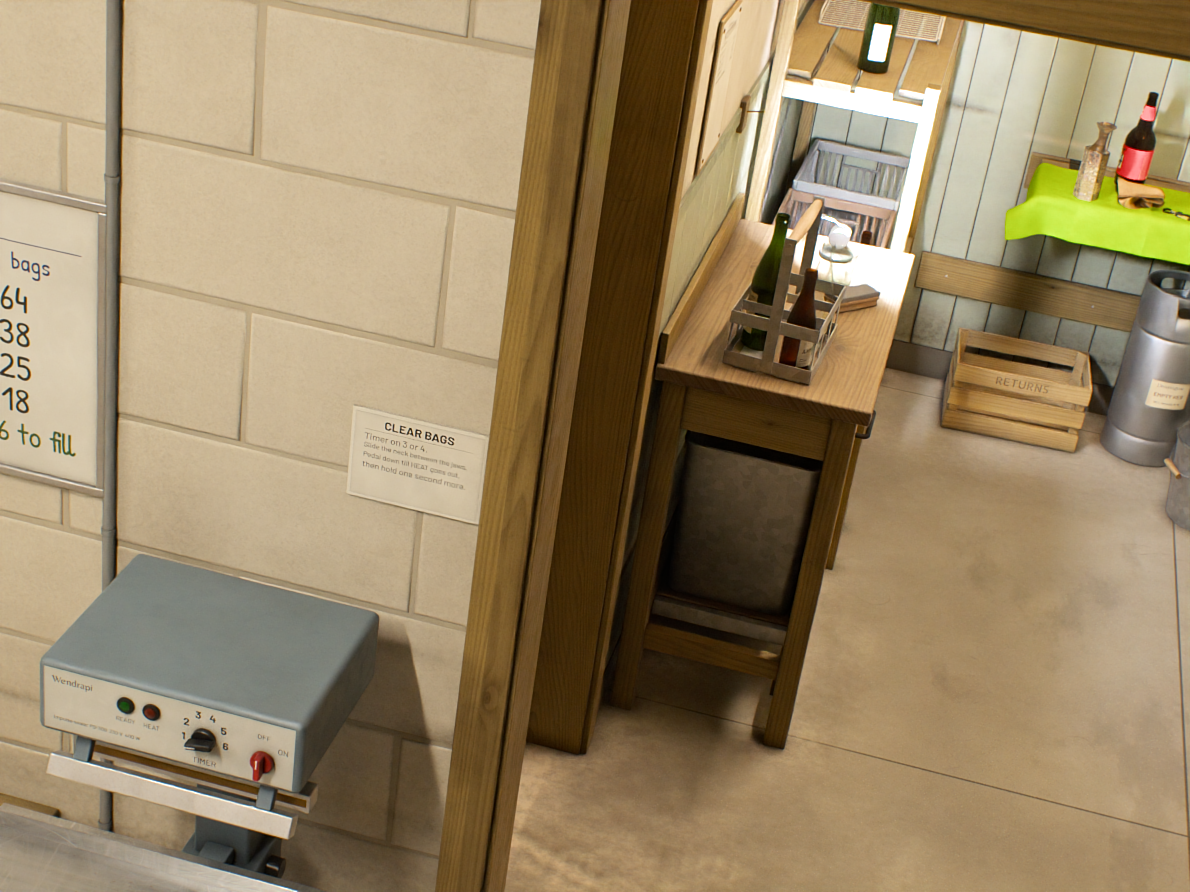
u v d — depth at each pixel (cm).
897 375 609.0
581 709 410.3
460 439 239.0
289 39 221.9
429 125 222.3
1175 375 558.8
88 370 248.1
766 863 392.1
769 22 450.4
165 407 249.0
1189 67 549.0
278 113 226.5
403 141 224.1
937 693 454.1
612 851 389.4
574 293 229.9
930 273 593.3
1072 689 462.8
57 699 230.9
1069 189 543.2
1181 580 516.1
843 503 488.2
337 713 236.6
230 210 233.8
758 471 422.9
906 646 470.4
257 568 257.0
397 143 224.4
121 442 253.3
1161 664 477.8
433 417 239.7
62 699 230.7
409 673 258.5
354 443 243.2
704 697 440.8
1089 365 580.4
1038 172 554.9
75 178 237.2
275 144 228.3
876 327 420.4
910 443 567.9
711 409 395.1
